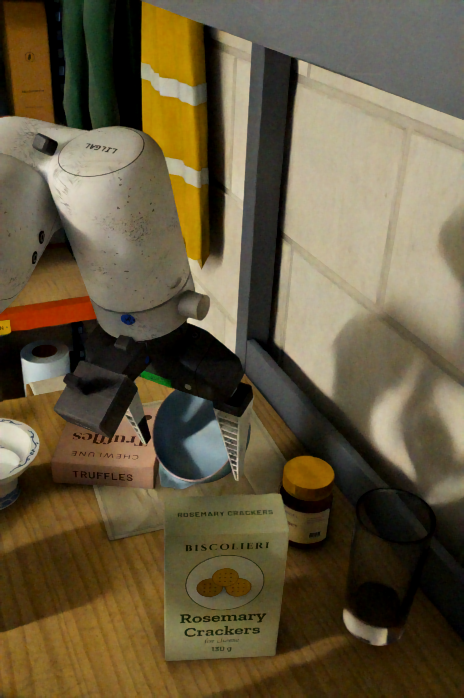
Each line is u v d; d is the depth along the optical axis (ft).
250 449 3.315
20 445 3.007
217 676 2.328
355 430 3.250
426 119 2.458
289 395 3.426
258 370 3.711
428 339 2.656
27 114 6.246
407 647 2.451
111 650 2.394
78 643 2.411
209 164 4.268
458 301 2.470
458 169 2.358
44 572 2.661
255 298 3.674
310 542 2.758
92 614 2.512
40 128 1.565
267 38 0.931
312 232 3.296
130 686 2.286
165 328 1.693
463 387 2.523
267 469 3.200
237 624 2.299
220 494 3.051
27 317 6.794
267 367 3.602
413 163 2.559
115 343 1.693
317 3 0.812
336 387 3.342
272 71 3.124
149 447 3.110
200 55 3.845
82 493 3.026
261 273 3.614
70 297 7.037
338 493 3.090
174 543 2.095
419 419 2.791
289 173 3.398
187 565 2.146
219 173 4.155
